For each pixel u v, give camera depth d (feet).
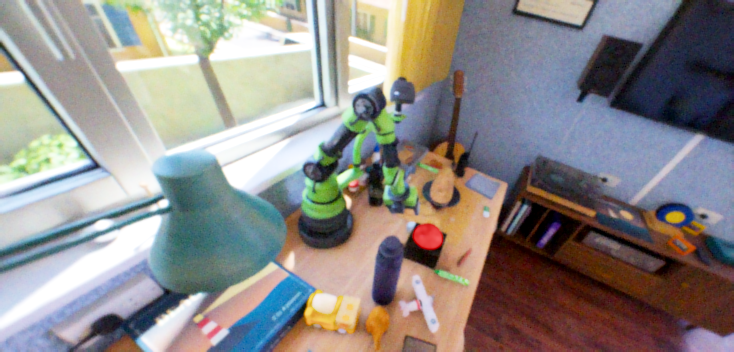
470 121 6.522
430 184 3.712
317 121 3.135
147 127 1.687
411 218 3.207
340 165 3.558
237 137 2.379
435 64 4.826
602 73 4.260
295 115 2.901
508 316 4.965
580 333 4.964
